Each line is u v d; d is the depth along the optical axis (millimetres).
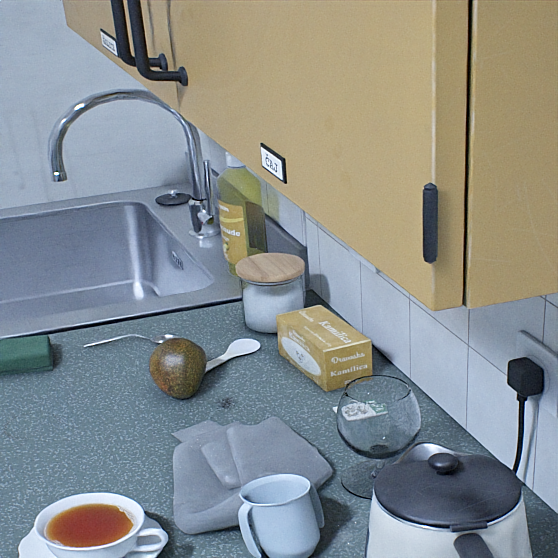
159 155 2328
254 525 1202
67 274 2322
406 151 653
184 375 1519
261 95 860
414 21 601
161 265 2249
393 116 656
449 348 1420
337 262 1706
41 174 2270
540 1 594
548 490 1278
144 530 1198
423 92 613
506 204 654
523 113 626
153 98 1925
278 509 1177
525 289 691
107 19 1275
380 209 710
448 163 629
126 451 1433
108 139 2276
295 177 839
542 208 663
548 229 673
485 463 1026
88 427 1490
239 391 1559
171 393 1530
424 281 678
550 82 621
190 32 988
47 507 1236
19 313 2254
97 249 2316
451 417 1473
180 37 1021
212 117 996
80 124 2242
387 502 986
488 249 666
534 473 1299
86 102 1894
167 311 1811
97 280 2349
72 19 1462
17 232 2246
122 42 1069
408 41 614
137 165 2324
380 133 679
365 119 694
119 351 1683
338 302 1749
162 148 2322
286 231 1900
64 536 1203
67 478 1384
